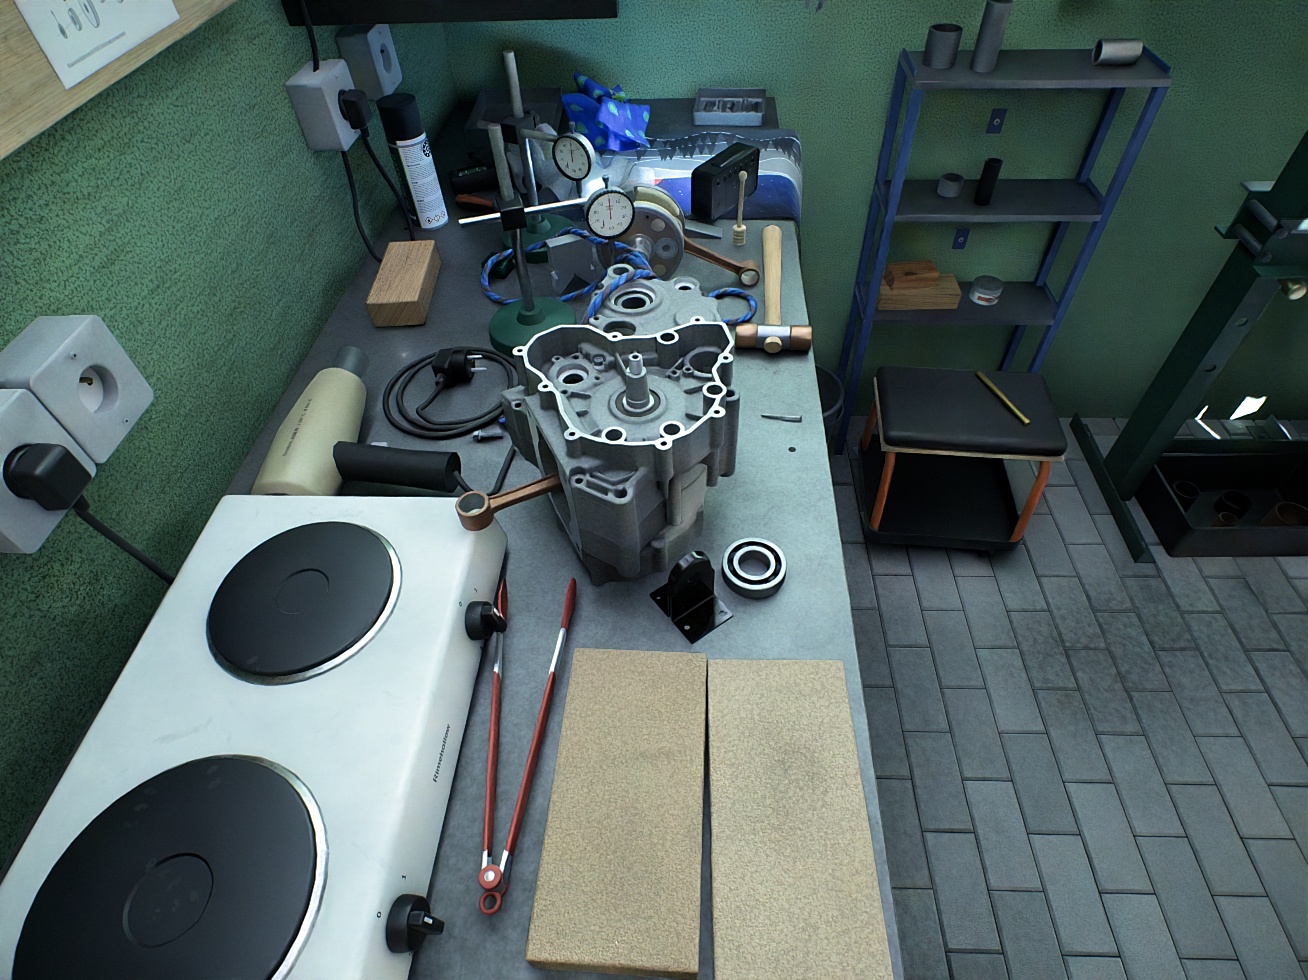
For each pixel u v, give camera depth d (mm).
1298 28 1360
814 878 491
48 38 539
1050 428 1525
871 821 544
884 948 462
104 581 639
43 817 497
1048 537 1831
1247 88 1442
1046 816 1388
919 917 1282
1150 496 1835
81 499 531
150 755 523
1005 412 1562
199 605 606
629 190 956
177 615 601
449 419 861
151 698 552
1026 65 1350
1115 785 1426
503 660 645
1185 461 1840
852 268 1790
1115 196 1452
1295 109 1466
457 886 524
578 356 695
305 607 591
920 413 1569
